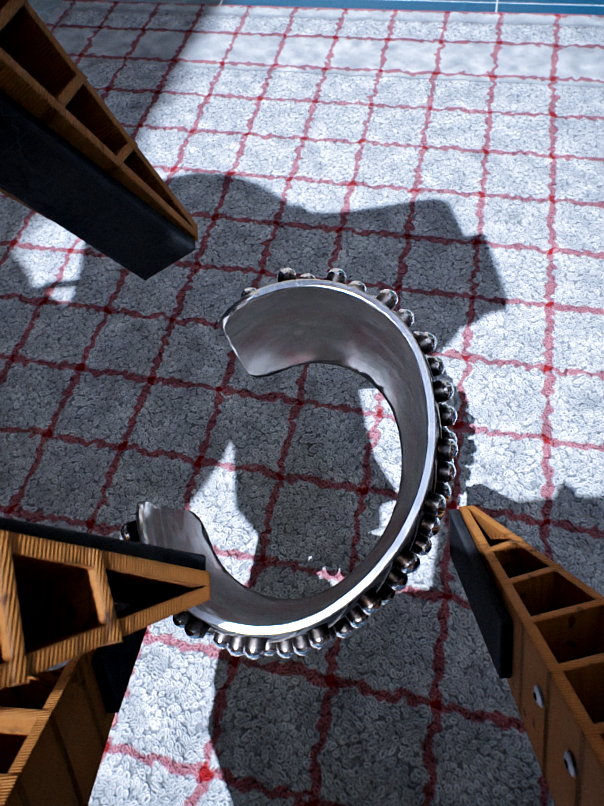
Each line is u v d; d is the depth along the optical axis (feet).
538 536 0.584
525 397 0.662
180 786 0.503
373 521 0.605
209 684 0.540
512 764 0.492
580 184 0.821
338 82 0.984
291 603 0.425
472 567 0.331
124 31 1.117
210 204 0.861
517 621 0.278
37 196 0.249
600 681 0.246
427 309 0.734
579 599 0.291
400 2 1.114
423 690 0.524
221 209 0.853
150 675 0.548
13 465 0.670
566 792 0.236
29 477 0.661
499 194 0.824
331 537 0.600
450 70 0.976
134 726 0.528
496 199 0.820
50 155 0.232
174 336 0.745
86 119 0.255
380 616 0.558
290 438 0.660
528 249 0.770
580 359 0.681
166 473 0.650
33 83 0.215
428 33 1.034
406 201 0.832
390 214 0.821
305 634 0.312
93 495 0.644
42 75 0.243
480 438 0.641
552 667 0.242
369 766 0.499
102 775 0.511
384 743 0.506
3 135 0.222
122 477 0.652
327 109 0.950
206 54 1.057
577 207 0.800
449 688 0.523
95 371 0.727
